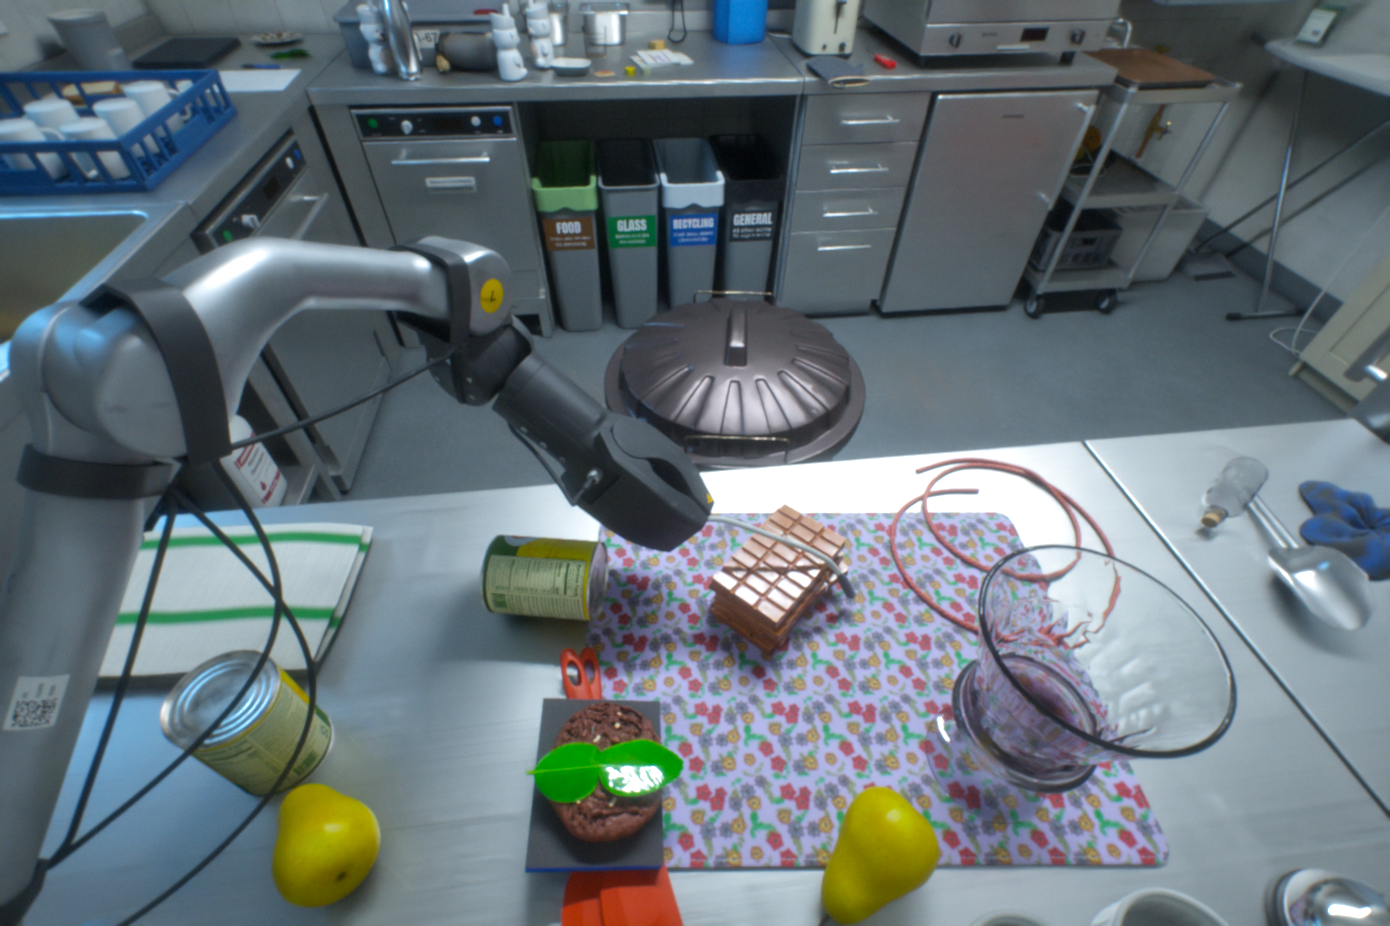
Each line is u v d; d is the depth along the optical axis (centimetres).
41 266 128.3
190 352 30.5
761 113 252.5
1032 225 240.4
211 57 195.6
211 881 46.4
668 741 53.4
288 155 169.5
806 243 235.2
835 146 211.4
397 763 52.3
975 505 72.9
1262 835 49.4
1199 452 79.5
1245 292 282.5
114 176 131.1
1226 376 239.1
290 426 37.2
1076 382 235.6
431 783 51.2
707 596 63.4
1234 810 50.6
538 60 195.0
